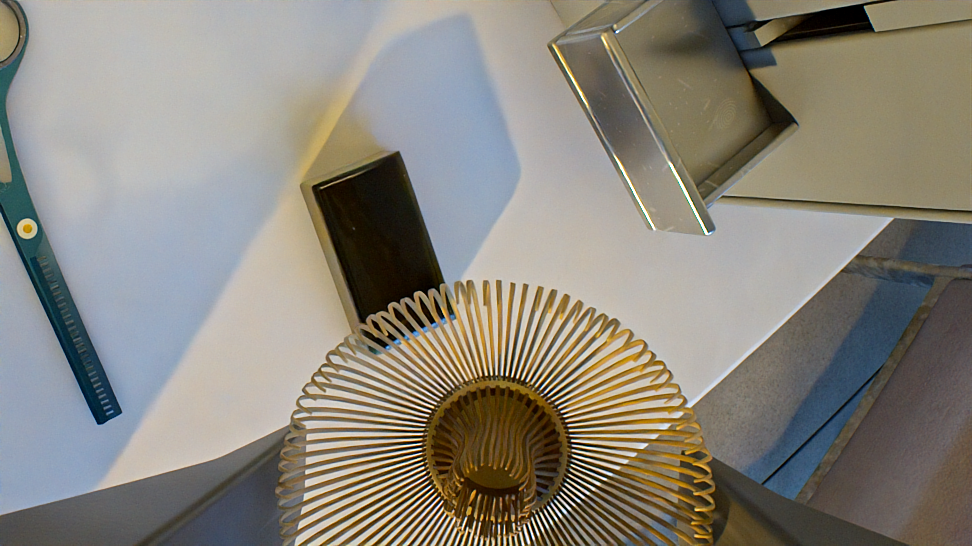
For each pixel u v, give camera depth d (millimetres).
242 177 301
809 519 94
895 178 222
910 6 190
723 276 341
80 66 289
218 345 300
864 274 1246
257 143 302
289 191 304
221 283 300
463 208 317
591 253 328
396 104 311
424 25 313
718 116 249
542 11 322
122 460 294
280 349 304
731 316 343
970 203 203
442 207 316
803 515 96
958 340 996
